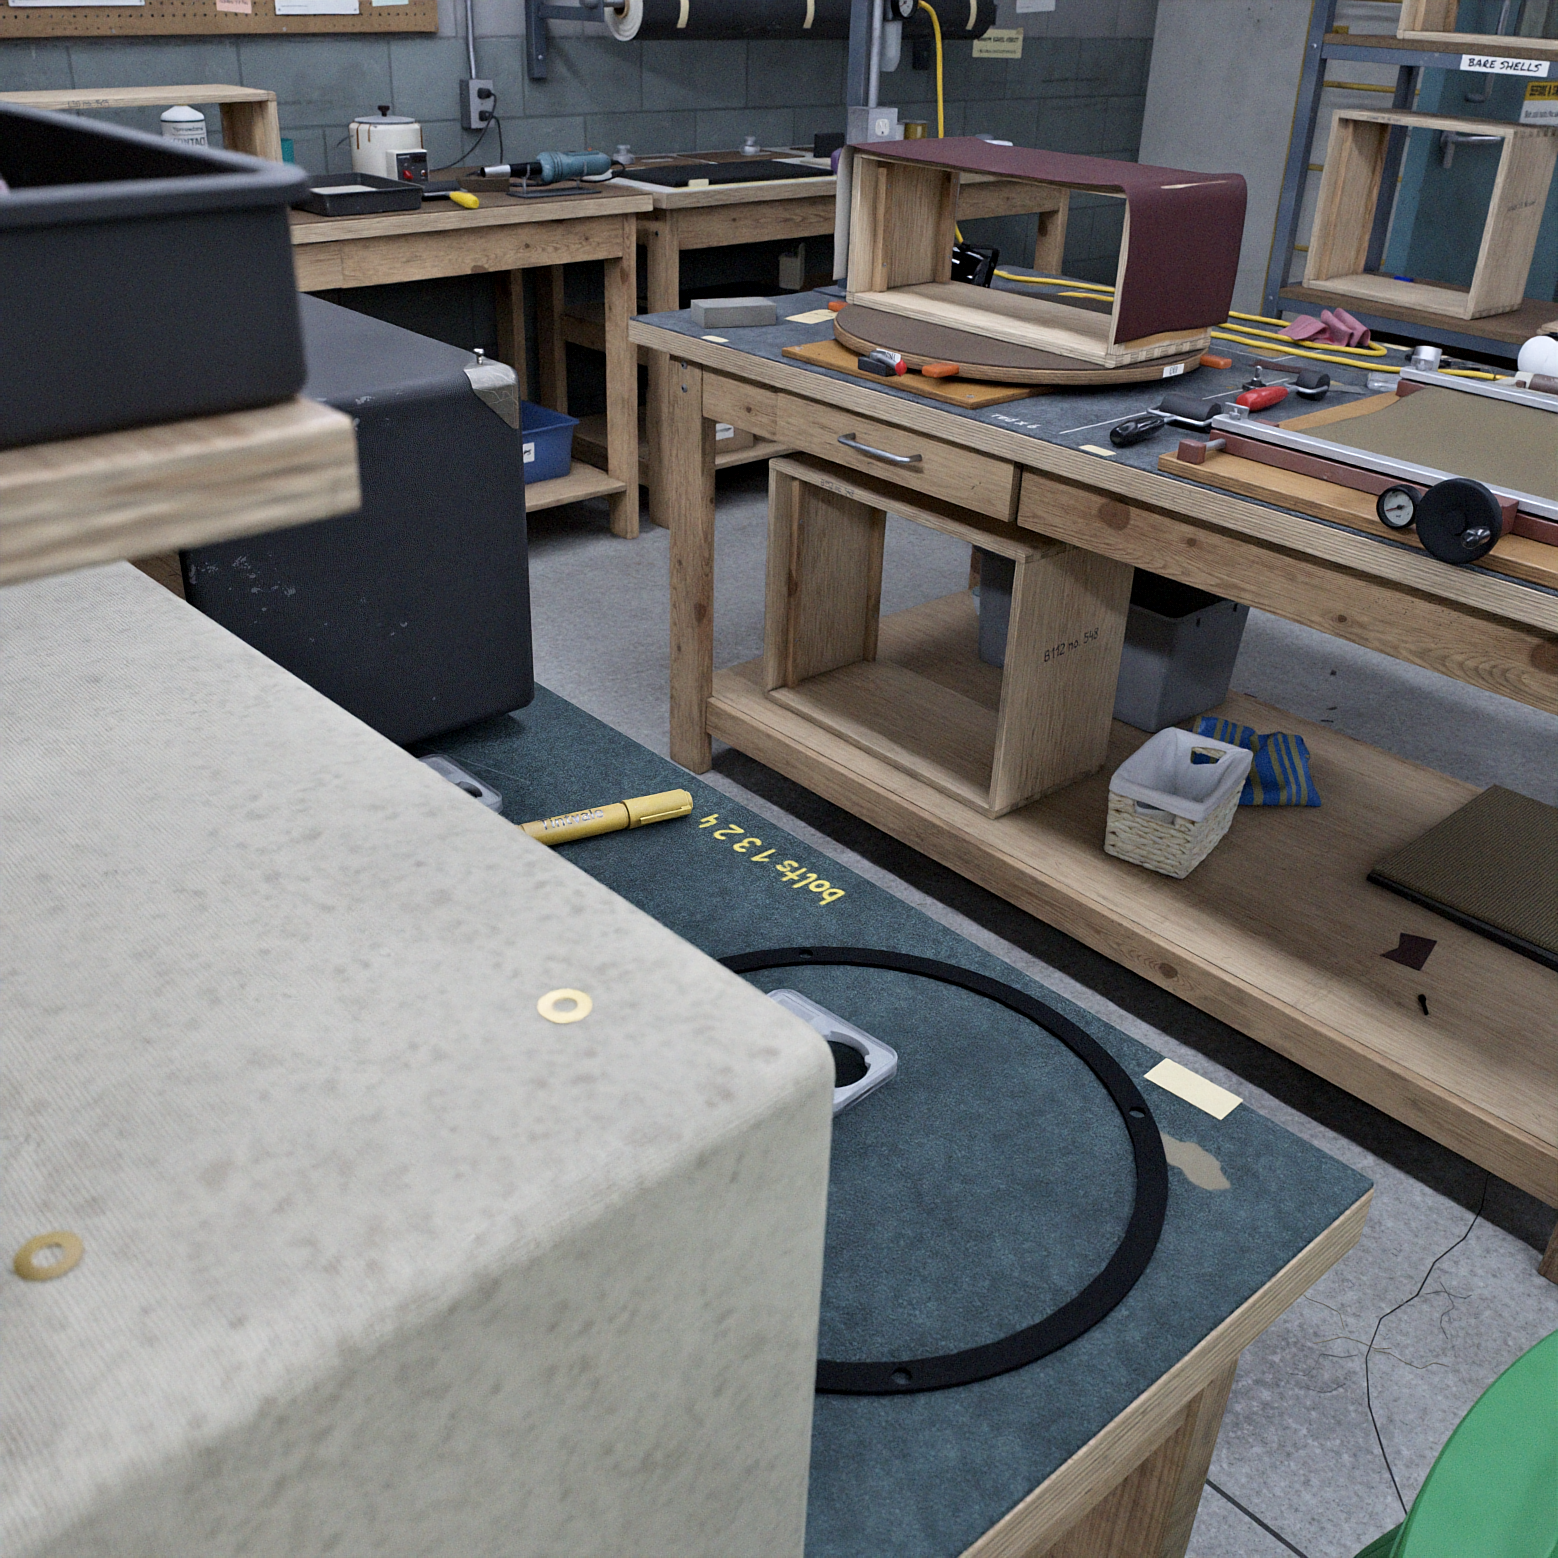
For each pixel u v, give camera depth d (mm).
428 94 3947
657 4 3862
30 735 542
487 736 1098
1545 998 2107
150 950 428
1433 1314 1801
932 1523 552
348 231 3229
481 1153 360
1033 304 2476
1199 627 2739
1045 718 2483
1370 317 3697
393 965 426
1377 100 5210
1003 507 2132
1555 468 1874
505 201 3504
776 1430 460
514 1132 367
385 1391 328
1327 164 3730
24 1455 283
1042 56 5410
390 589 982
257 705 569
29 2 3230
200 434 256
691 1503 441
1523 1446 637
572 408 4637
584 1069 389
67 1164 352
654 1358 398
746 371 2404
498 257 3531
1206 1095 770
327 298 3979
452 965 427
